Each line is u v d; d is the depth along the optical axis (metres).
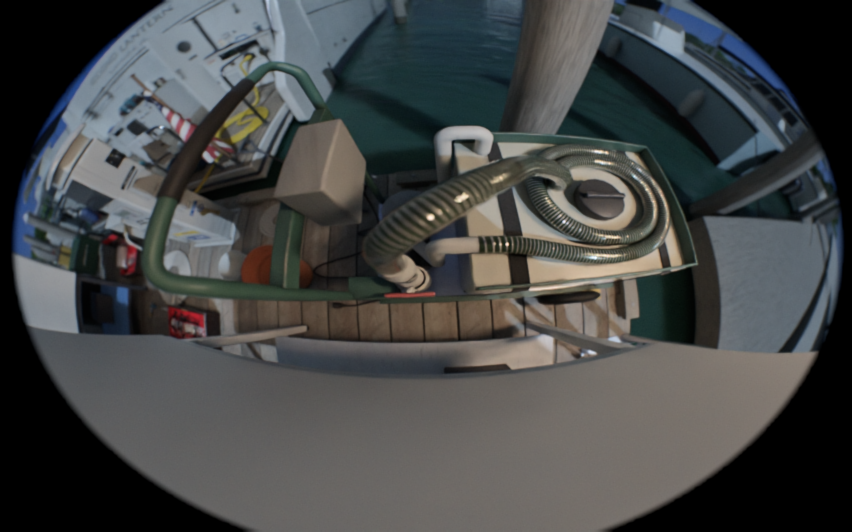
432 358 0.783
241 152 1.467
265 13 0.836
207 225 1.055
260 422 0.130
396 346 0.805
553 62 0.543
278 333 0.821
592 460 0.066
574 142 0.586
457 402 0.218
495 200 0.565
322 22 1.457
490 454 0.104
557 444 0.101
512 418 0.163
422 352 0.792
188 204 0.878
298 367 0.372
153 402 0.081
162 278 0.149
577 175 0.575
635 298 0.917
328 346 0.815
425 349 0.795
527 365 0.747
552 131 0.999
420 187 1.250
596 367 0.262
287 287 0.324
